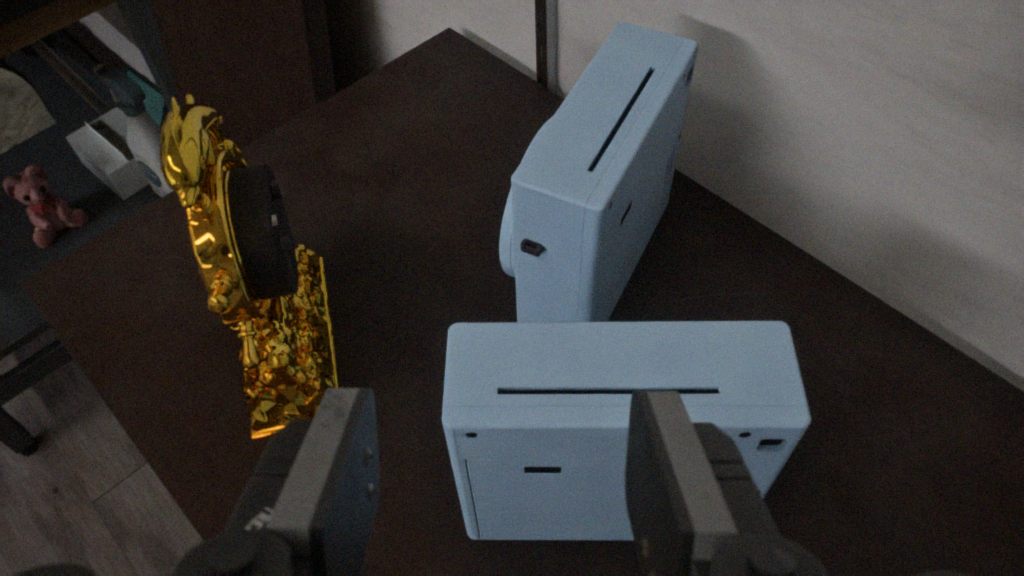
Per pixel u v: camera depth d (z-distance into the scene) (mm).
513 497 319
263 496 101
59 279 468
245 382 375
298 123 542
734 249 460
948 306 418
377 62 758
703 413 267
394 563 359
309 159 520
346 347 430
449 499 376
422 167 511
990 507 362
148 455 396
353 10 731
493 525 346
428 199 494
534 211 344
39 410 1395
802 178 442
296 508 93
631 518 123
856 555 352
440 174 506
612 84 371
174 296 456
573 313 391
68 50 1664
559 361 281
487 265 460
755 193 478
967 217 377
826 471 376
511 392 286
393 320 440
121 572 1205
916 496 367
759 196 477
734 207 479
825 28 375
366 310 444
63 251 1302
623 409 269
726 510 93
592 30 501
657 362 279
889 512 363
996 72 326
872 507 365
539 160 342
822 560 351
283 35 685
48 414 1388
